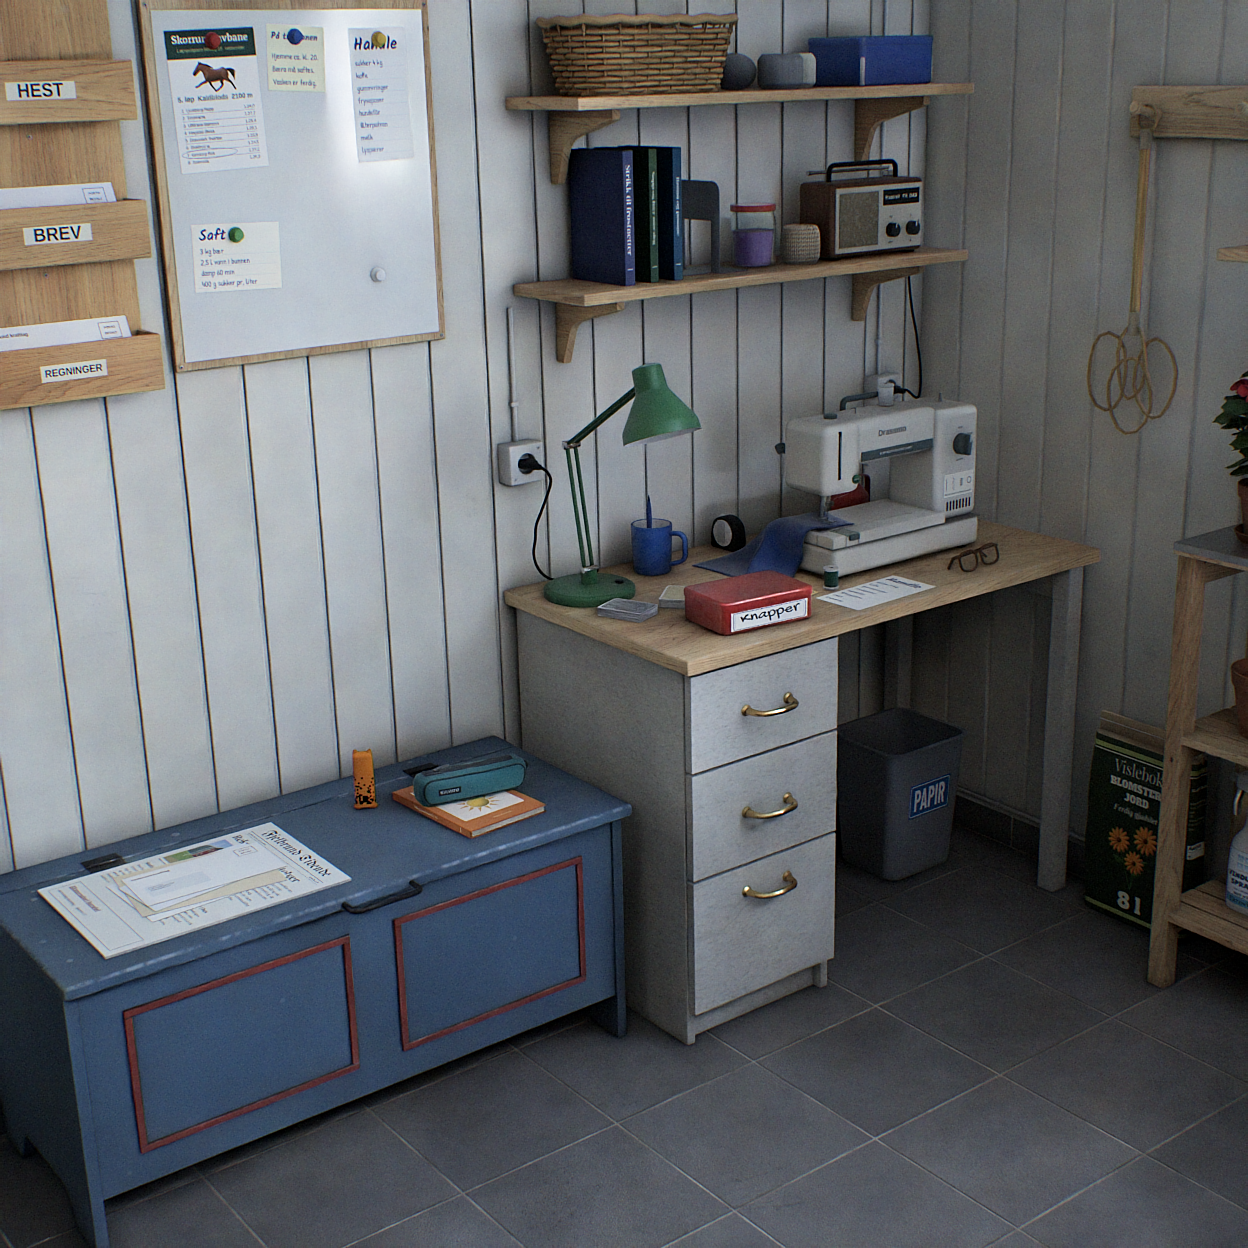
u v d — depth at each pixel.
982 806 3.953
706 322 3.456
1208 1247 2.592
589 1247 2.624
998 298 3.632
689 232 3.386
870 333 3.733
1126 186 3.329
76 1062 2.535
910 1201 2.712
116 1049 2.574
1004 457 3.706
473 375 3.159
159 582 2.884
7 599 2.737
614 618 3.116
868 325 3.724
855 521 3.383
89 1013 2.534
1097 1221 2.656
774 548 3.363
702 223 3.394
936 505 3.440
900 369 3.813
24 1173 2.833
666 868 3.094
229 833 2.958
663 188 3.129
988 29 3.513
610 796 3.071
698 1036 3.184
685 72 3.060
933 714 4.031
